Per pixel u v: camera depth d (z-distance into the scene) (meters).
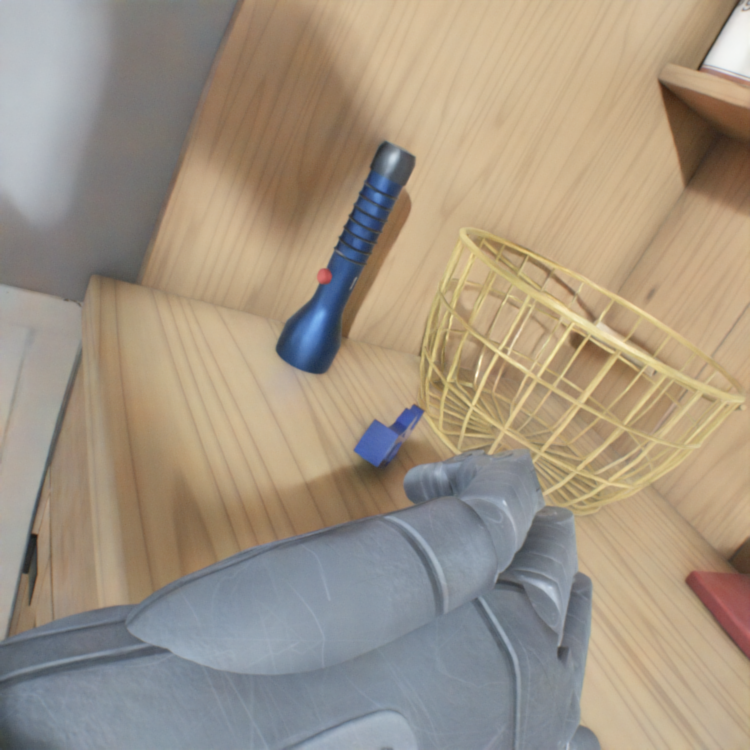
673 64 0.491
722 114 0.488
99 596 0.236
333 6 0.377
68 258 0.419
